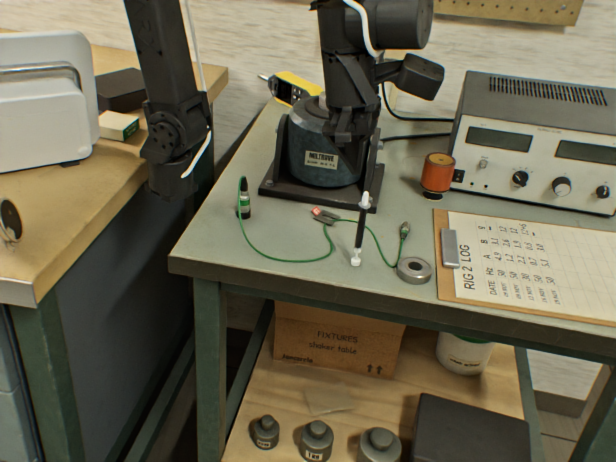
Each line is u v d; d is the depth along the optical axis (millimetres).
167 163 833
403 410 1256
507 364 1387
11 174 888
